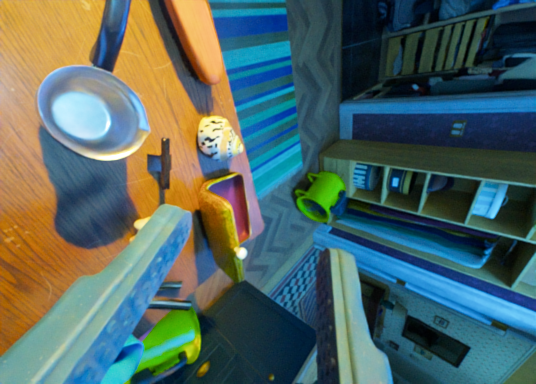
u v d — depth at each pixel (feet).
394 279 7.845
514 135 5.940
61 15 0.878
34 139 0.906
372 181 7.835
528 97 5.449
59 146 0.962
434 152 6.832
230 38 4.484
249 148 5.635
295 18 5.675
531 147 5.859
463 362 11.150
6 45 0.800
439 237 7.502
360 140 8.692
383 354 0.194
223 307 5.798
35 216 0.964
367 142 8.406
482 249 7.129
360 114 8.218
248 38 4.791
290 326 5.112
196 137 1.418
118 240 1.230
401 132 7.621
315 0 6.049
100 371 0.180
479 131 6.326
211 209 1.276
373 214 8.203
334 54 7.373
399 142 7.826
